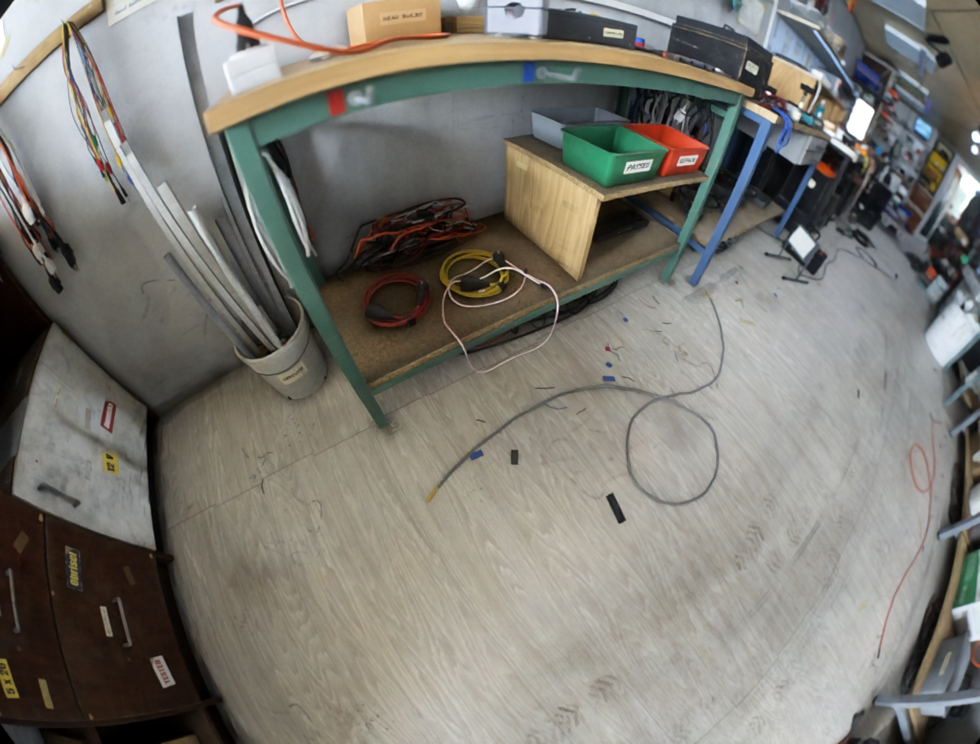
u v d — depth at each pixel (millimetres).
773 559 702
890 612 470
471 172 1023
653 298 1242
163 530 693
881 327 1281
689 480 857
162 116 375
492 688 575
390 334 866
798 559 687
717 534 765
